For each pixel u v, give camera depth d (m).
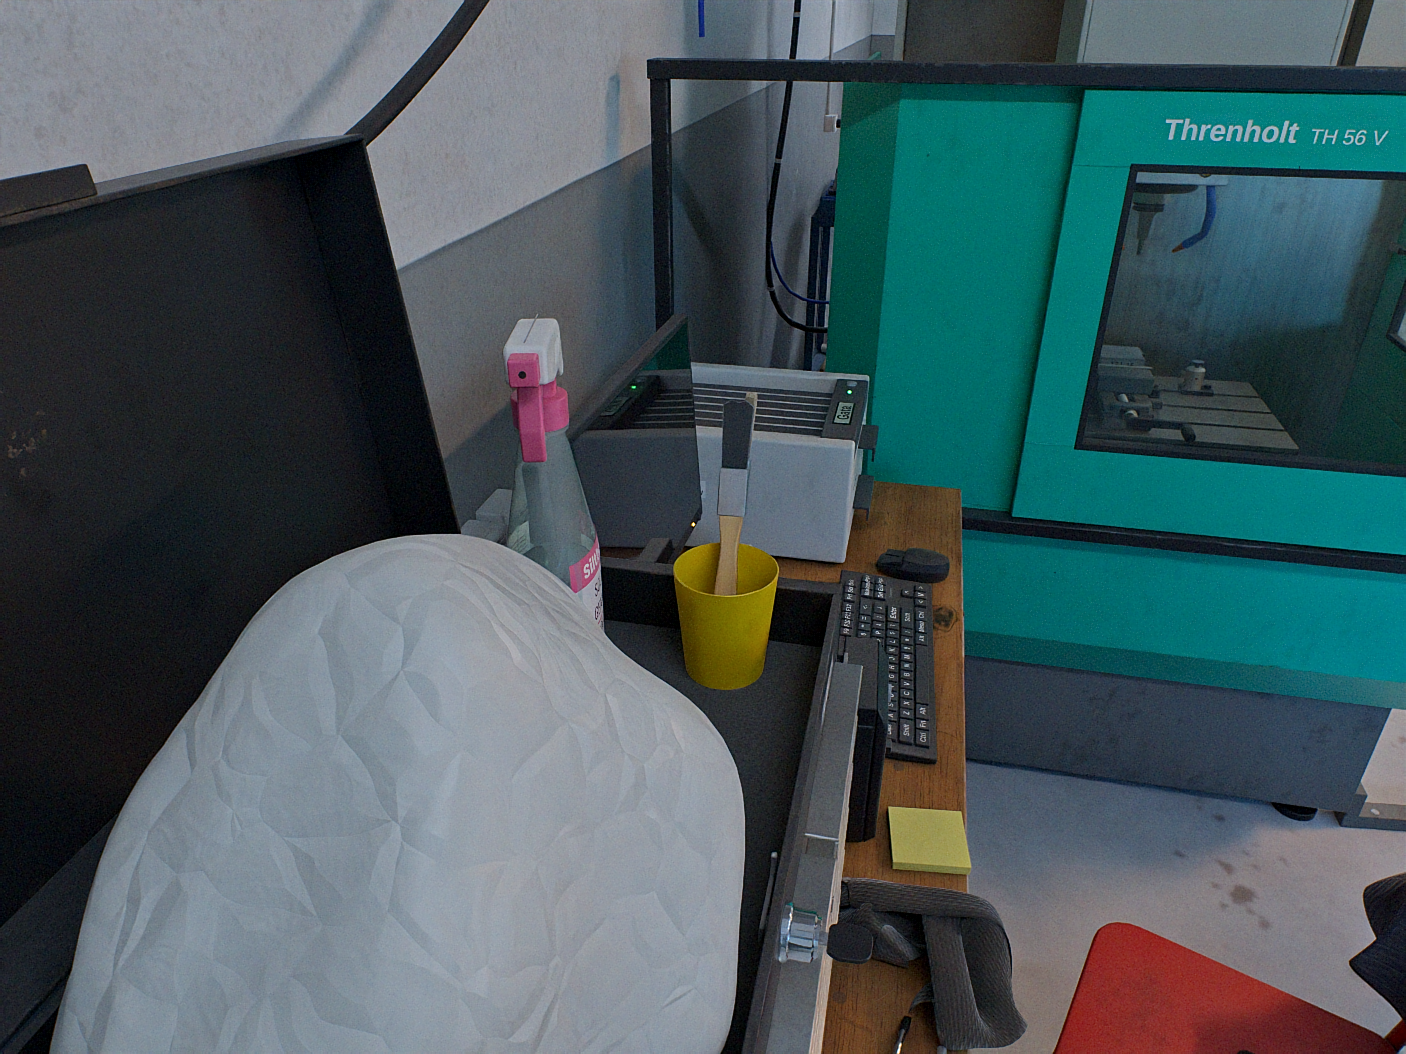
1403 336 5.247
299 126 0.821
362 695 0.329
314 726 0.328
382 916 0.303
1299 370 2.442
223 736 0.331
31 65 0.574
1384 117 1.383
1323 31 1.711
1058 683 2.131
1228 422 2.112
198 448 0.590
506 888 0.323
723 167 2.488
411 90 0.792
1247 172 1.451
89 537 0.515
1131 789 2.262
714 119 2.331
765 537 1.484
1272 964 1.854
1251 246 2.334
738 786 0.444
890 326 1.711
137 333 0.544
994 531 1.803
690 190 2.174
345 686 0.330
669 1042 0.395
